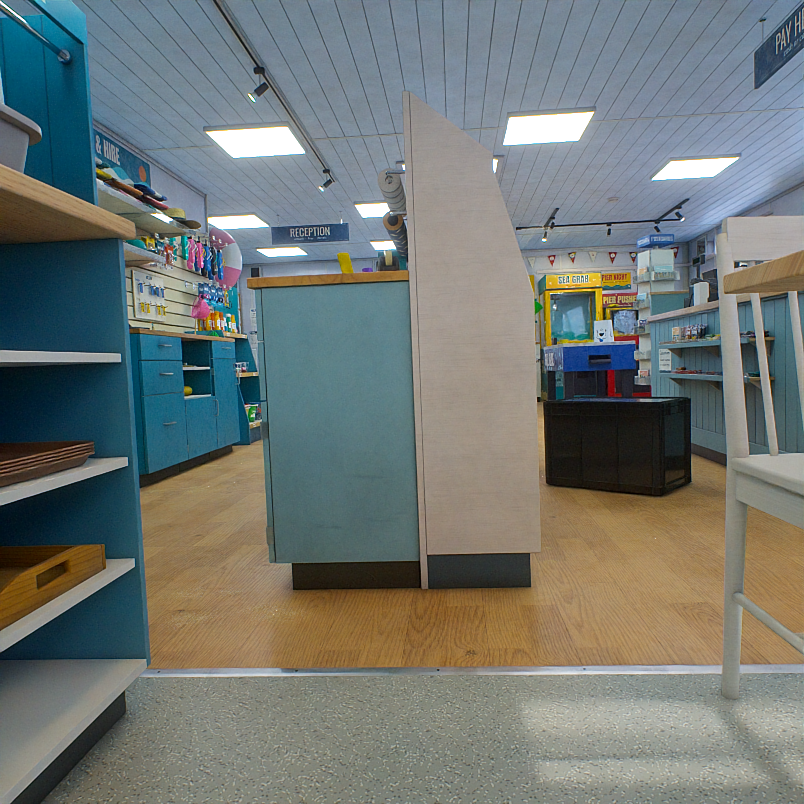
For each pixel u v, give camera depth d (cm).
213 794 100.4
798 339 117.3
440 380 183.8
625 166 594.7
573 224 841.6
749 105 458.9
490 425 183.7
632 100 441.7
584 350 704.6
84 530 123.4
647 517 261.4
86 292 120.4
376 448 187.3
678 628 154.5
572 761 105.1
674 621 158.6
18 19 221.7
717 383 365.0
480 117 461.6
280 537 190.9
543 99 434.0
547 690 128.0
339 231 723.8
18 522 124.2
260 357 187.9
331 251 970.1
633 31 347.8
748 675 130.8
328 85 399.5
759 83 344.1
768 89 432.1
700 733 111.5
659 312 484.3
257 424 594.1
